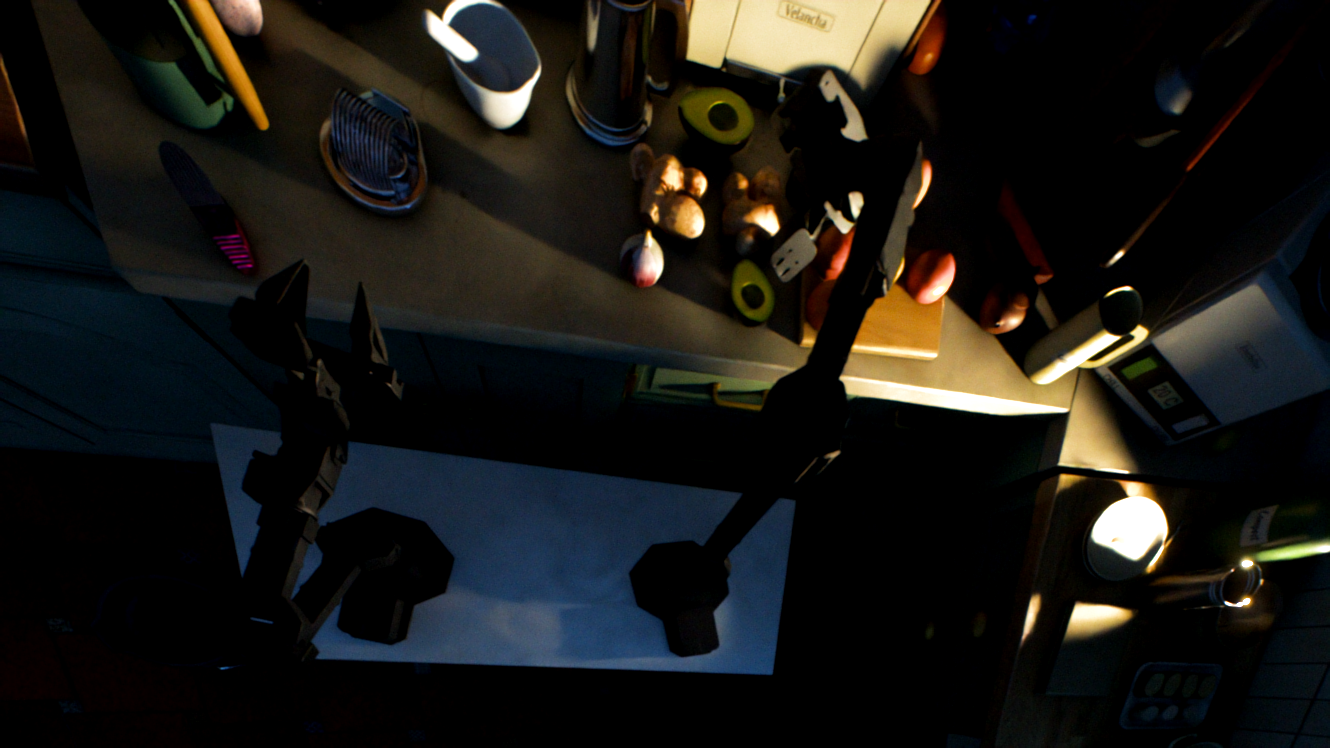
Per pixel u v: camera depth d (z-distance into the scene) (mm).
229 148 509
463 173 556
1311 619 963
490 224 575
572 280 610
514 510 825
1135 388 792
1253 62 679
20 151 479
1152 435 870
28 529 1207
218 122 497
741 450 1032
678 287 638
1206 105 547
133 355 797
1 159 478
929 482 1129
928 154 654
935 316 707
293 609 511
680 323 651
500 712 1620
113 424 1018
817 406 524
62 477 1191
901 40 539
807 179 544
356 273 563
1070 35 647
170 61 445
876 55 552
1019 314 702
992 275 722
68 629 1288
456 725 1600
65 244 605
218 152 508
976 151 665
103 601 1092
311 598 607
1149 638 1012
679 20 488
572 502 841
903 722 1311
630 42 489
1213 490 975
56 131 524
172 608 1264
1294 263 605
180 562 1298
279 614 506
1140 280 775
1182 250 775
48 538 1221
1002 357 764
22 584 1238
